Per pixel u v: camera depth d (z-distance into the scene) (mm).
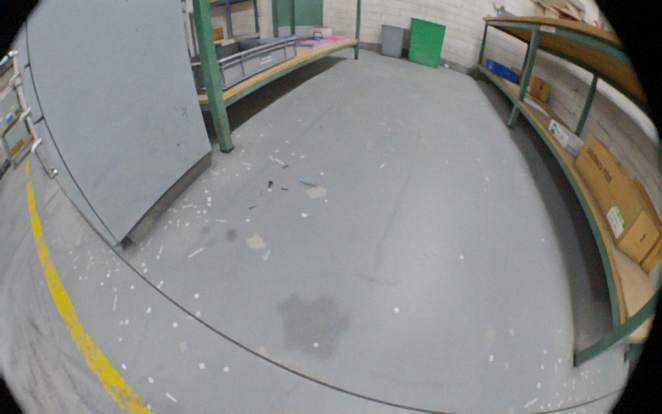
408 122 1031
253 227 612
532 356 334
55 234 574
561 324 362
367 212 646
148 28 341
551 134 698
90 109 307
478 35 1756
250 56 766
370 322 448
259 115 1064
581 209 671
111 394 281
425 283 501
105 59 283
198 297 477
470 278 501
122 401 279
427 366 376
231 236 592
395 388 354
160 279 500
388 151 849
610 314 295
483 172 792
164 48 421
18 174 1190
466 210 653
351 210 650
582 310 363
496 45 1716
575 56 575
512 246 556
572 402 184
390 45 2181
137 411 275
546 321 383
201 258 546
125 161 457
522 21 717
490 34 1657
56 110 220
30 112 215
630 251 208
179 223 620
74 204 692
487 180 759
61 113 236
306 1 2384
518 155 925
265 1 2390
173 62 472
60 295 410
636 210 162
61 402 187
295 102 1164
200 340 412
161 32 383
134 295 462
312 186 715
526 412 242
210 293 486
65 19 115
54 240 552
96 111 325
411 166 791
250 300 480
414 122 1036
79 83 249
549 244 550
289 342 423
